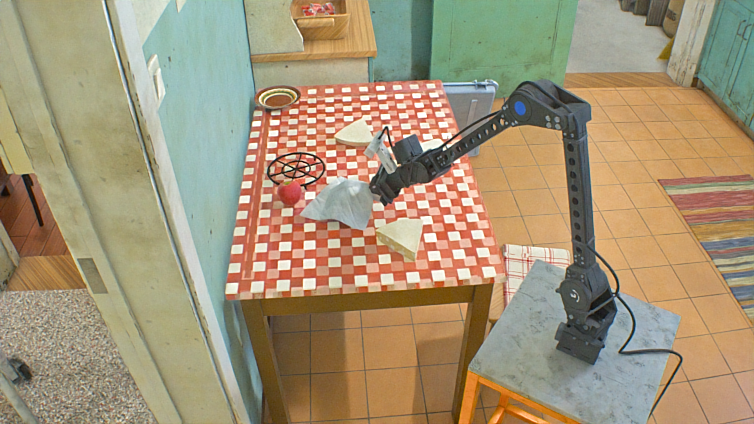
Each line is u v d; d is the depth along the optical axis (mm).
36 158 909
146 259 1074
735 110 3382
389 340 2223
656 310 1311
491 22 3301
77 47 797
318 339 2226
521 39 3410
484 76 3514
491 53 3430
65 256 2562
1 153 1064
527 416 1816
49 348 2159
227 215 1594
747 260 2519
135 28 862
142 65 894
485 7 3233
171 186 1031
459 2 3183
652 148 3234
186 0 1226
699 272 2475
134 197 980
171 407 1381
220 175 1531
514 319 1301
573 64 4051
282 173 1740
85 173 938
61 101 849
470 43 3360
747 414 1913
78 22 774
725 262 2513
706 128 3412
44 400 1974
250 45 2118
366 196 1596
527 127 3394
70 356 2135
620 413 1107
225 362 1371
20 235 2675
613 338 1253
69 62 810
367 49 2165
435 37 3284
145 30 951
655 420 1923
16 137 1044
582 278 1130
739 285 2400
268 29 2085
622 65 4058
